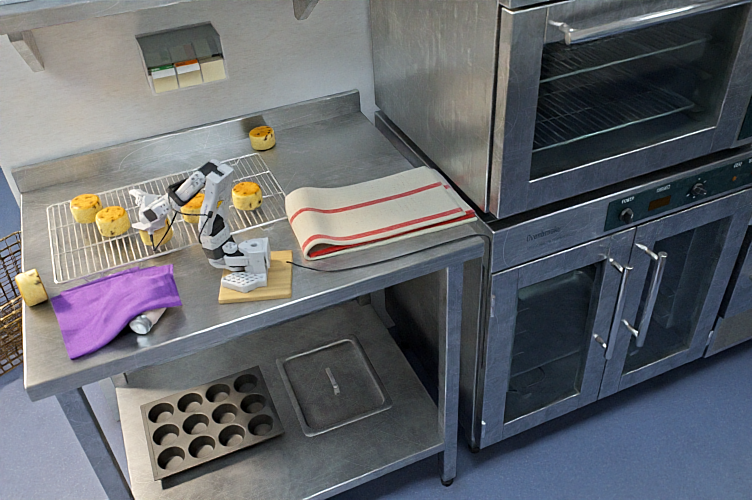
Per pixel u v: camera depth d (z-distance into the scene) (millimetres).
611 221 1558
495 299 1548
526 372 2058
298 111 1828
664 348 2105
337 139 1780
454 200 1488
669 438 2052
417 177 1567
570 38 1145
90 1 1266
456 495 1940
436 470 2007
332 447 1830
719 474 1949
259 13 1665
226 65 1593
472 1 1241
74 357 1192
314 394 1977
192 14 1603
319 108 1848
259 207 1547
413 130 1671
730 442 2030
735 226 1777
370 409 1923
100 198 1573
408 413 1906
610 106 1577
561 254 1553
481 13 1224
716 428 2072
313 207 1472
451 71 1395
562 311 2237
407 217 1446
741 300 2013
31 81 1544
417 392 1963
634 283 1736
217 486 1754
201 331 1238
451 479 1965
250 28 1676
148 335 1236
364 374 2027
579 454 2025
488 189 1404
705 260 1923
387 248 1402
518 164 1337
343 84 1864
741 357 2289
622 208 1548
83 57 1560
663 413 2126
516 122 1275
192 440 1834
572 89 1658
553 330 2171
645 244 1662
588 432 2085
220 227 1283
